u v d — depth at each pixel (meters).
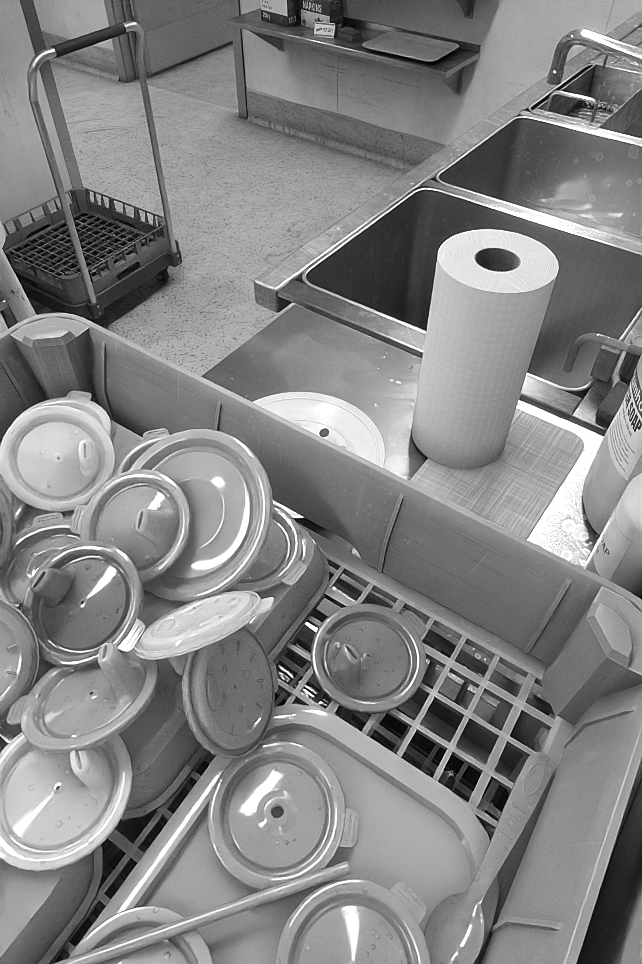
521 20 2.645
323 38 2.915
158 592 0.420
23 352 0.509
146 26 3.981
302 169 3.321
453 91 2.928
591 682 0.378
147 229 2.547
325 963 0.322
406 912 0.329
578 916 0.278
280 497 0.491
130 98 3.933
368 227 1.123
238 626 0.355
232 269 2.711
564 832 0.326
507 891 0.357
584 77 1.625
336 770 0.391
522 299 0.589
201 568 0.419
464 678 0.438
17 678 0.369
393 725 0.563
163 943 0.326
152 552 0.421
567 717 0.415
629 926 0.310
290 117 3.561
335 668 0.423
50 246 2.550
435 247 1.284
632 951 0.290
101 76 4.171
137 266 2.446
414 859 0.364
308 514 0.484
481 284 0.589
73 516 0.436
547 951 0.279
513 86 2.813
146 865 0.350
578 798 0.335
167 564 0.412
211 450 0.439
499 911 0.351
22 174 2.531
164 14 4.051
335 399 0.808
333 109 3.383
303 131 3.566
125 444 0.507
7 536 0.407
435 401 0.702
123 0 3.830
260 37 3.197
